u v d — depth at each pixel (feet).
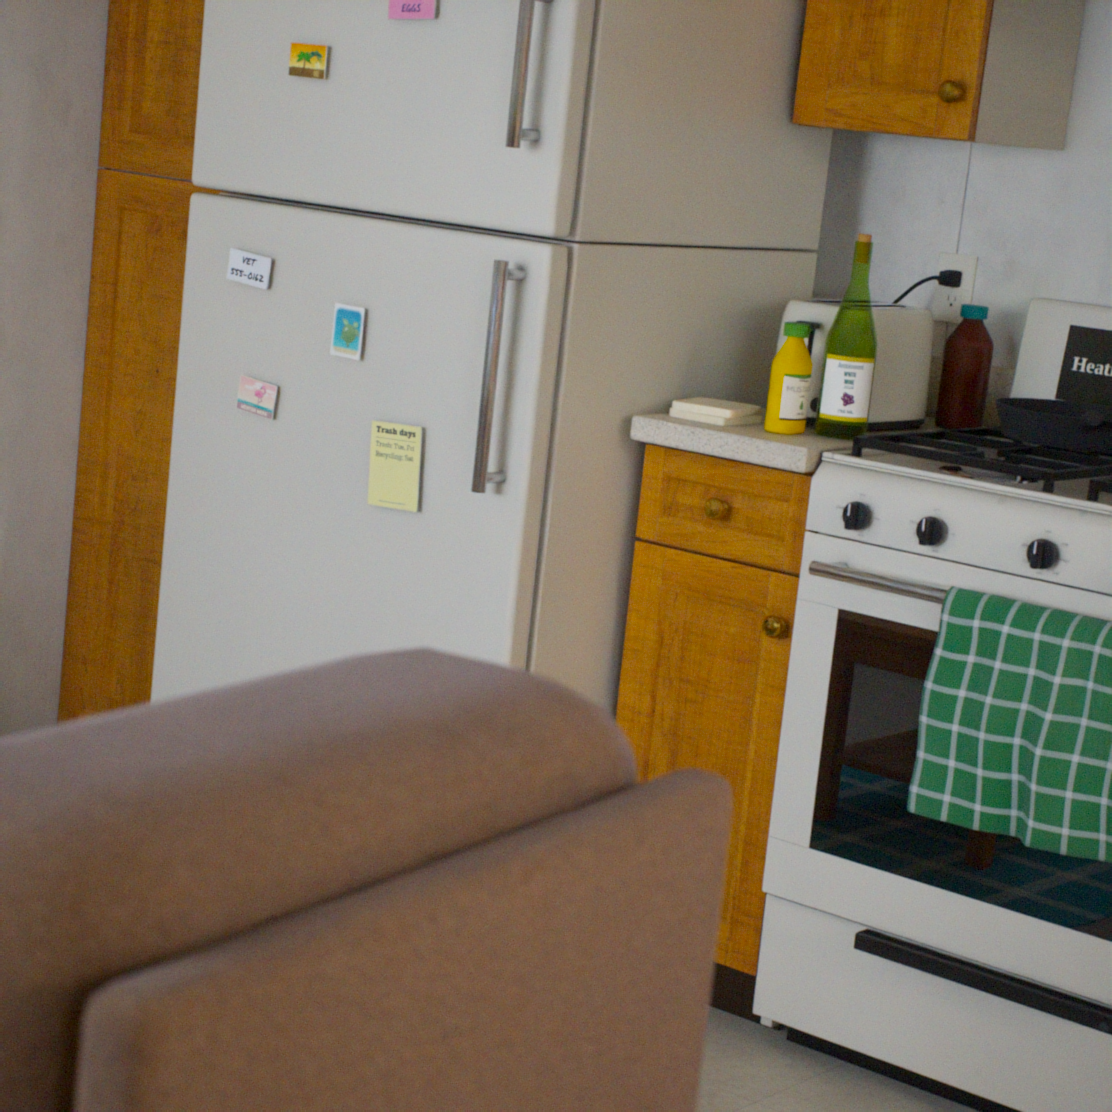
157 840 3.492
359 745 4.019
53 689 15.484
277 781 3.792
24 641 15.230
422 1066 3.804
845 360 12.291
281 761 3.862
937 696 11.319
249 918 3.567
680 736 12.636
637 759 12.807
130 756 3.730
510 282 12.061
